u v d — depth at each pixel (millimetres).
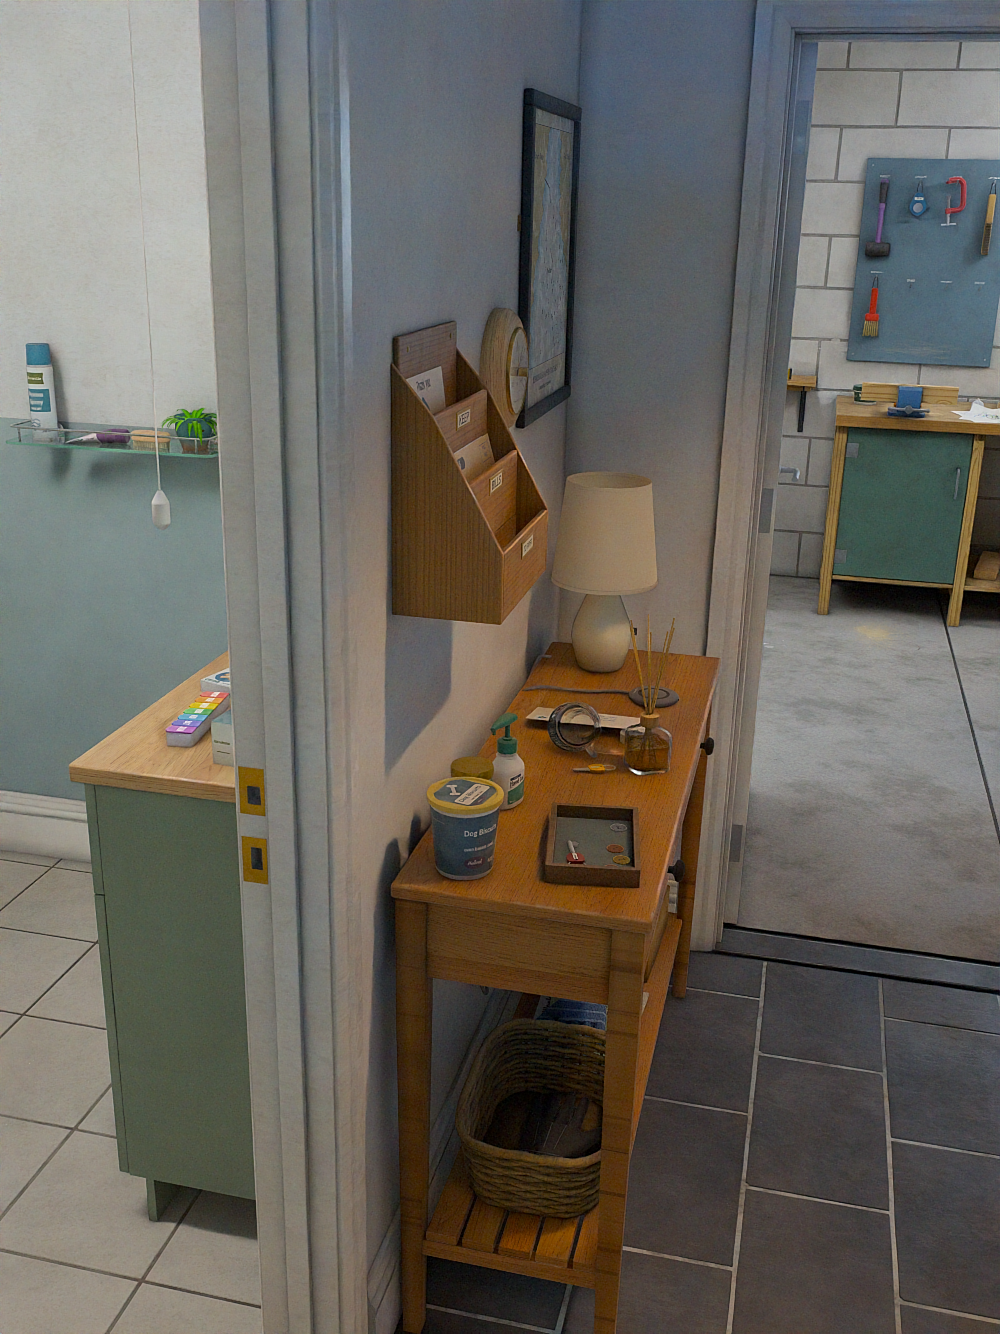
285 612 1478
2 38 2847
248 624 1507
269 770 1549
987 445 5944
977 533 6077
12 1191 2331
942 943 3195
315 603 1478
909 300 5813
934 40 2469
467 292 1949
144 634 3239
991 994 2992
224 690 2263
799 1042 2804
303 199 1336
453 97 1783
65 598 3259
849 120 5656
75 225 2944
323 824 1569
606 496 2457
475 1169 2021
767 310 2652
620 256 2687
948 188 5635
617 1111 1830
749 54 2513
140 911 2063
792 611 5804
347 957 1656
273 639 1492
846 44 5566
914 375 5923
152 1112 2192
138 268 2941
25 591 3280
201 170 2836
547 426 2626
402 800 1880
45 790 3462
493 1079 2248
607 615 2574
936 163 5615
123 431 2992
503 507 1863
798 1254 2234
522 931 1786
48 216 2952
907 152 5643
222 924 2033
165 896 2042
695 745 2272
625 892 1781
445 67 1734
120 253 2940
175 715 2188
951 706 4731
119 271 2954
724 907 3233
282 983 1644
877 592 6123
